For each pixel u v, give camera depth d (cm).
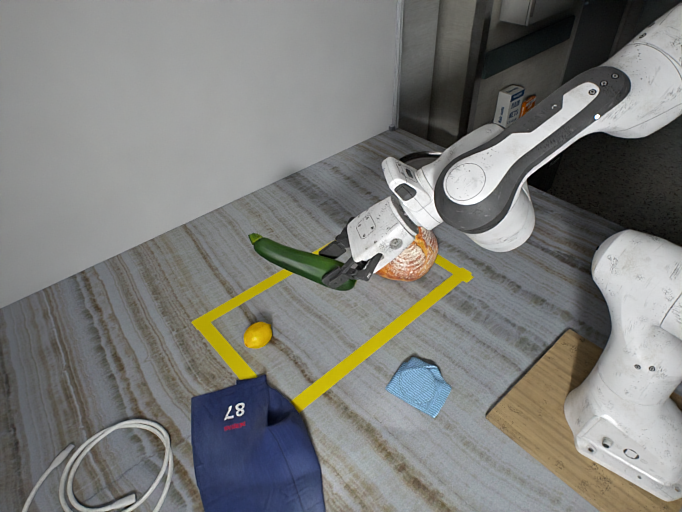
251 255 125.9
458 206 54.9
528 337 102.3
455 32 208.2
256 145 141.6
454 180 55.5
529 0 189.9
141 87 110.8
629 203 289.9
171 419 89.9
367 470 81.4
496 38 208.8
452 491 78.3
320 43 139.3
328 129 158.6
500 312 108.0
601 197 295.6
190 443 86.1
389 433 86.4
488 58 208.1
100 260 125.3
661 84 53.0
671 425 74.5
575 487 77.1
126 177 119.0
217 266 123.0
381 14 149.8
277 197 146.8
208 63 119.0
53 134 103.1
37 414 91.5
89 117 106.3
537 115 54.5
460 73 216.4
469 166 55.2
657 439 73.8
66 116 103.1
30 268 113.8
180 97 118.4
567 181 310.7
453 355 99.3
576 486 77.0
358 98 161.1
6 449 86.2
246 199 146.4
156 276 120.7
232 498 78.0
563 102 53.6
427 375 93.7
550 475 79.9
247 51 124.7
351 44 147.5
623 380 71.8
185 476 81.5
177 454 84.6
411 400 89.9
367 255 71.7
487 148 55.8
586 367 94.4
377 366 97.7
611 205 288.8
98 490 80.2
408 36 200.9
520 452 83.0
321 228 134.1
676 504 74.5
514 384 93.5
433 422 87.8
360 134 170.6
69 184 110.5
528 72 245.1
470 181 54.3
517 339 102.0
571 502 76.5
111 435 87.7
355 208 141.1
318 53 140.6
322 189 149.5
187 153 127.3
